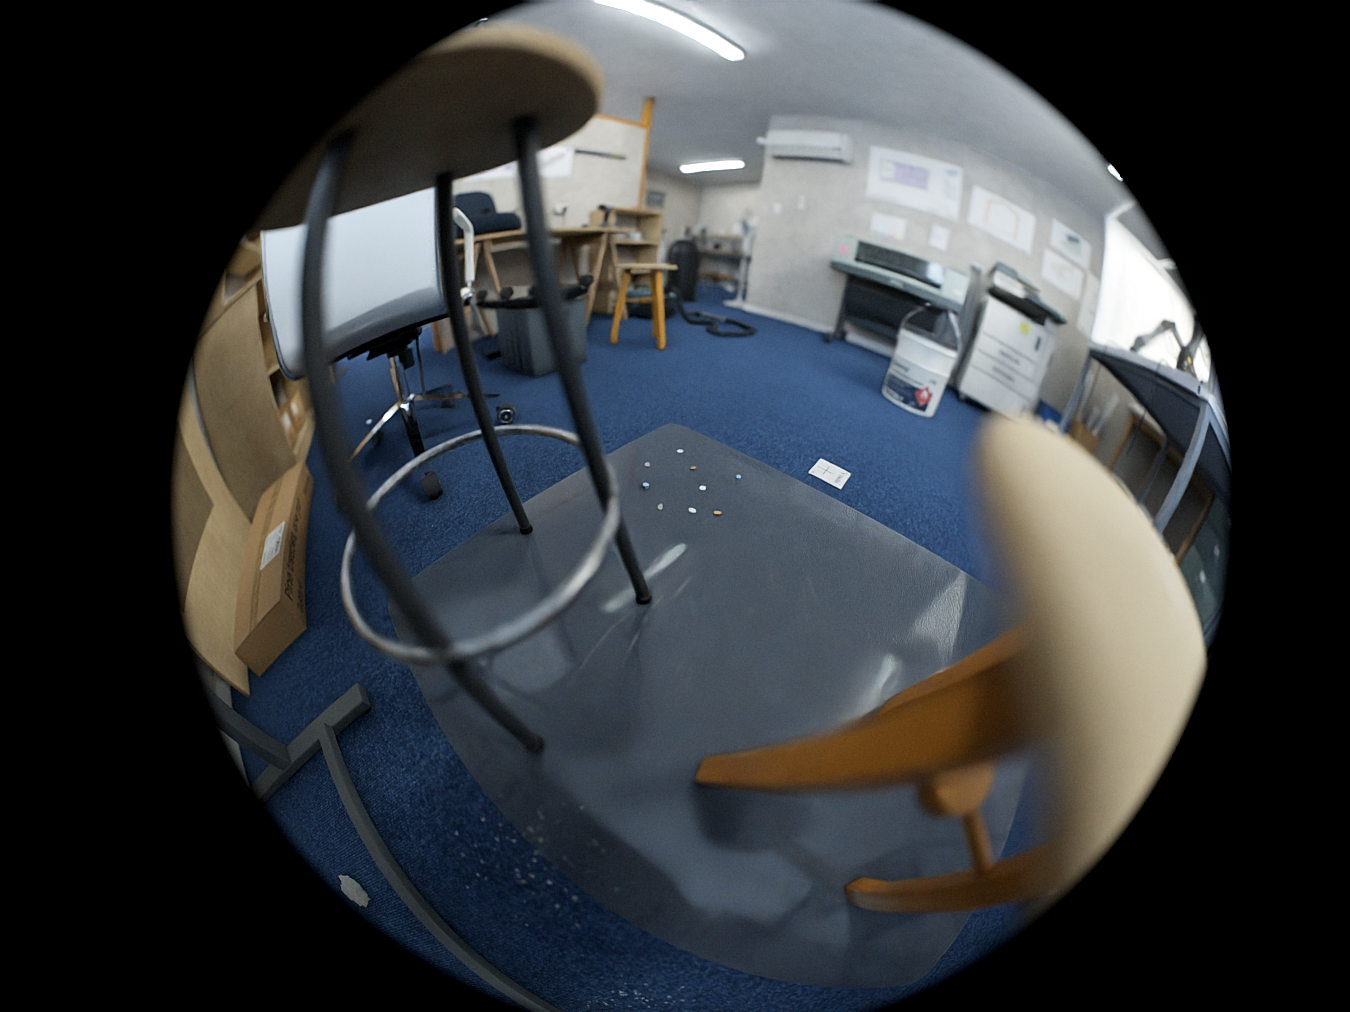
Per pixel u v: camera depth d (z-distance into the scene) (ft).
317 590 1.213
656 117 5.782
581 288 3.566
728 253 15.589
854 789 0.377
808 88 3.043
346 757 0.593
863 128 4.113
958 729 0.228
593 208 6.289
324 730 0.531
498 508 2.123
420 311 1.453
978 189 3.434
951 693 0.271
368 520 0.412
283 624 0.768
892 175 4.809
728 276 17.479
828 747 0.440
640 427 3.123
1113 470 4.093
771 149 5.812
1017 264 4.069
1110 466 4.015
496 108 0.206
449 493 2.176
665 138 7.806
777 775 0.524
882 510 2.534
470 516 2.029
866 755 0.345
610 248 5.792
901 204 5.291
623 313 7.164
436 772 0.814
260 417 1.111
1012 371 4.659
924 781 0.276
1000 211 3.425
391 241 0.902
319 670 0.848
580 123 0.404
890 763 0.293
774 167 6.569
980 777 0.400
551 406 3.368
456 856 0.525
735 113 5.301
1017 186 2.430
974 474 3.343
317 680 0.795
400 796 0.625
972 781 0.400
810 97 3.488
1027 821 0.523
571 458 2.648
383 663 1.104
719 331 6.377
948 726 0.245
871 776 0.308
